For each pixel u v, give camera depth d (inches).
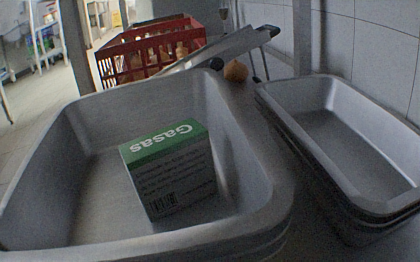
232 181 11.29
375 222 7.75
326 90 18.21
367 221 7.85
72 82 70.07
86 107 14.50
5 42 96.11
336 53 24.15
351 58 21.97
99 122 15.18
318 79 17.82
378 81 19.17
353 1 18.55
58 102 55.61
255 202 8.28
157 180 10.00
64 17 17.26
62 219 10.18
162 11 53.79
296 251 10.67
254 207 8.45
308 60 26.42
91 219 11.04
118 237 10.16
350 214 8.24
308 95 18.18
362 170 12.86
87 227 10.61
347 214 8.40
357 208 7.85
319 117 17.88
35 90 74.94
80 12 117.95
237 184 10.44
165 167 9.95
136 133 16.21
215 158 14.29
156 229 10.52
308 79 17.64
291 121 12.64
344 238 10.31
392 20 15.02
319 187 10.29
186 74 15.34
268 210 5.99
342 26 21.59
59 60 128.74
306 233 11.42
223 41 23.79
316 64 28.80
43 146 10.27
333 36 23.65
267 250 6.62
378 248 9.99
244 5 47.99
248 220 5.79
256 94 17.04
